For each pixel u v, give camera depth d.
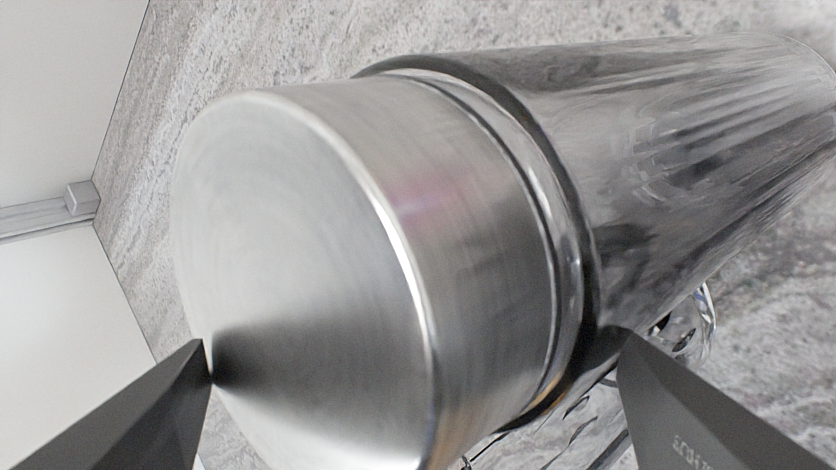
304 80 0.389
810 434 0.231
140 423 0.078
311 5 0.367
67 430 0.075
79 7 0.473
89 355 0.668
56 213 0.690
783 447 0.071
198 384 0.096
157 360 0.699
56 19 0.472
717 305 0.243
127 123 0.595
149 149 0.575
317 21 0.367
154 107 0.546
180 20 0.477
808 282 0.219
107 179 0.668
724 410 0.078
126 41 0.532
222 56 0.448
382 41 0.334
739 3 0.213
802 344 0.226
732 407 0.079
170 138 0.539
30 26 0.466
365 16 0.338
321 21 0.364
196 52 0.472
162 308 0.650
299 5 0.375
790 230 0.219
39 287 0.673
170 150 0.545
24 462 0.070
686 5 0.224
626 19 0.240
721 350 0.247
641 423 0.092
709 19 0.220
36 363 0.637
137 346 0.699
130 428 0.076
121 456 0.075
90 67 0.538
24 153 0.598
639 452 0.093
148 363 0.697
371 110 0.073
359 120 0.070
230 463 0.625
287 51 0.394
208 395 0.101
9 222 0.665
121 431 0.075
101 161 0.667
